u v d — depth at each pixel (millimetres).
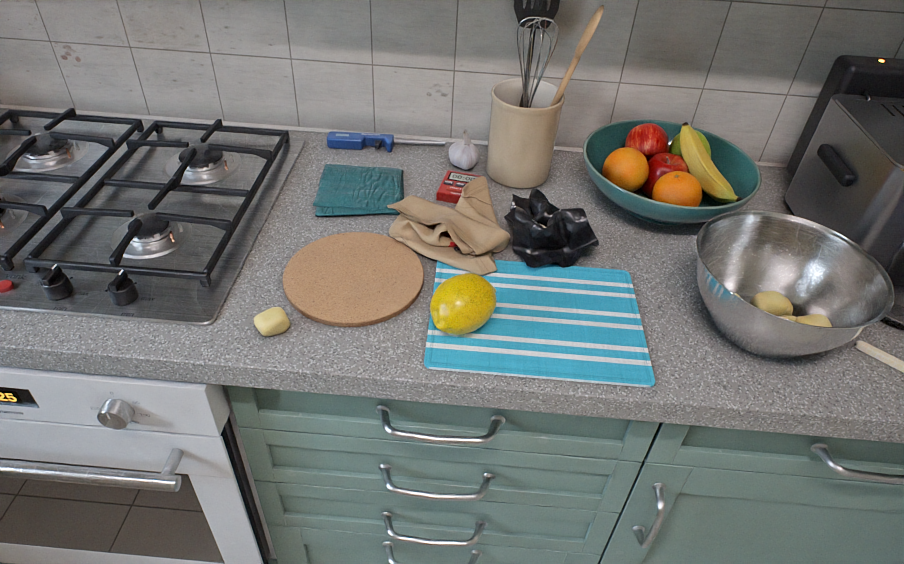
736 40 1056
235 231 955
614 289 894
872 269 794
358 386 769
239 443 976
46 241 881
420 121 1195
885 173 822
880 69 948
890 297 744
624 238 997
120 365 775
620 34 1063
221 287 857
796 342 729
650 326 846
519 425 875
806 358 813
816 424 754
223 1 1075
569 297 877
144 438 875
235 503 976
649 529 1018
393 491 922
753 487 920
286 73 1151
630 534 1033
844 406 755
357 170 1094
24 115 1170
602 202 1074
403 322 830
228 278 872
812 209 990
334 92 1169
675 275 932
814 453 869
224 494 960
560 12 1047
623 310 861
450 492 988
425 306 855
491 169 1100
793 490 917
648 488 941
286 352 780
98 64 1166
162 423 847
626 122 1131
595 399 753
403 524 1073
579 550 1081
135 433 868
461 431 881
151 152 1120
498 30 1073
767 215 870
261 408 892
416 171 1124
